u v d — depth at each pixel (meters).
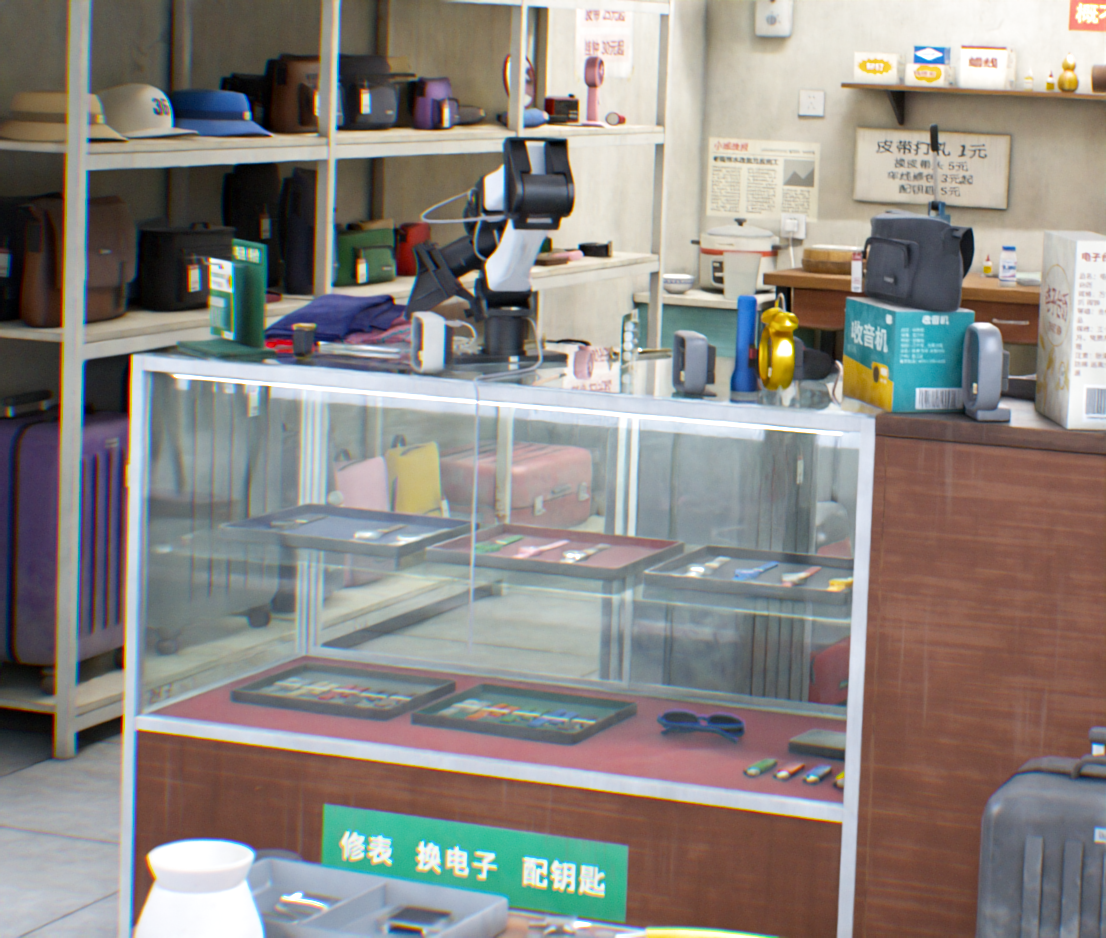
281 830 4.380
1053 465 3.944
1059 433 3.934
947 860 4.035
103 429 5.774
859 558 4.045
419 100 7.087
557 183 4.275
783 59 9.433
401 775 4.307
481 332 8.092
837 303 8.861
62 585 5.561
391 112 6.915
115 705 5.736
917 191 9.300
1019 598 3.974
